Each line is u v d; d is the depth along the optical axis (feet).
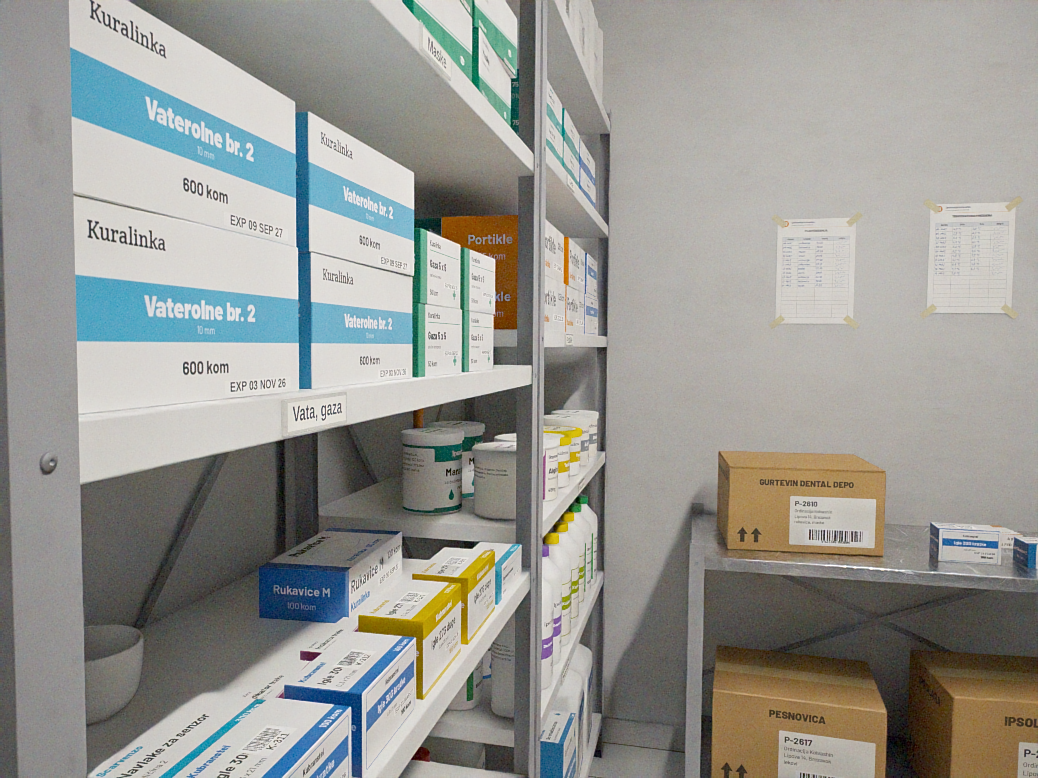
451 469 4.627
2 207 0.964
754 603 7.433
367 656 2.399
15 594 0.993
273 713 2.028
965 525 5.954
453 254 2.852
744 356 7.337
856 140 7.021
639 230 7.497
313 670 2.296
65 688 1.075
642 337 7.543
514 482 4.472
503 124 3.405
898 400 7.053
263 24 2.182
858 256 7.067
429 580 3.148
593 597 6.769
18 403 0.992
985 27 6.742
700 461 7.479
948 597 6.997
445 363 2.778
